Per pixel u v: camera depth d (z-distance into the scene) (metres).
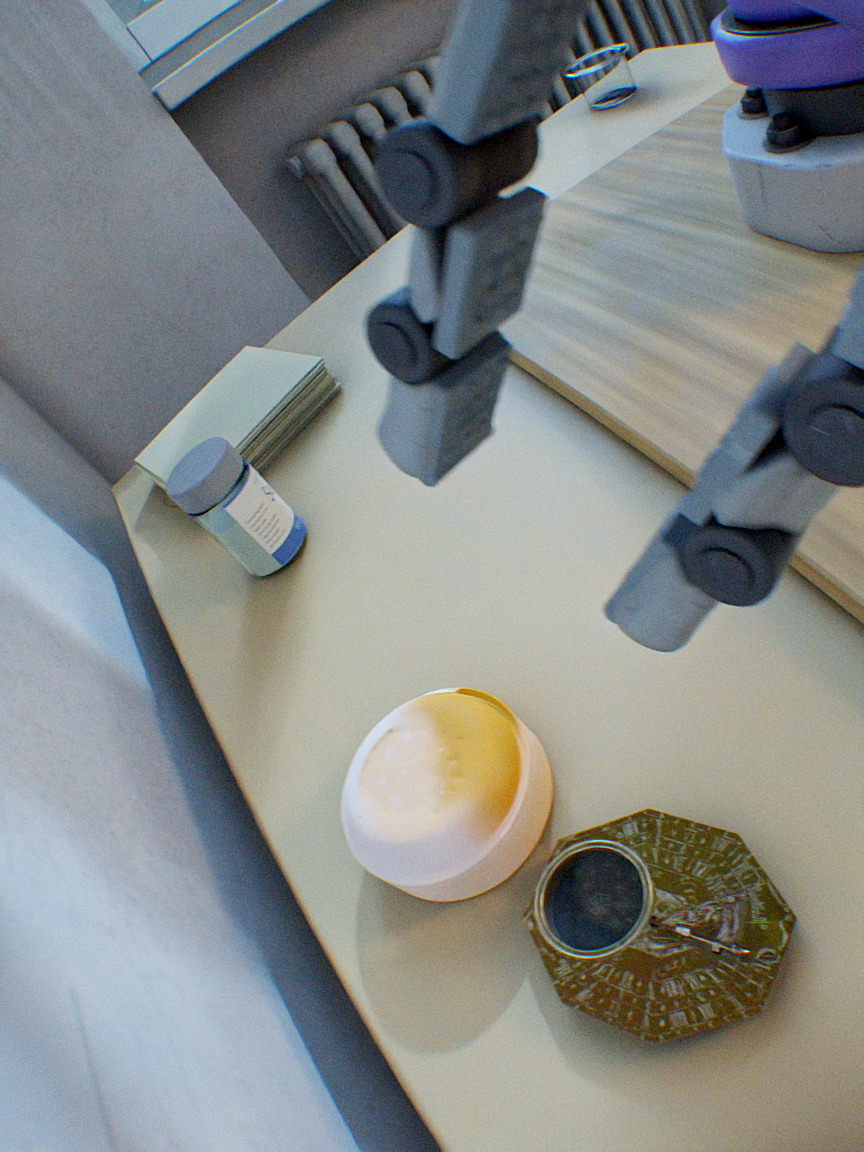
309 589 0.366
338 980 0.317
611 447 0.320
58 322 0.798
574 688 0.253
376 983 0.217
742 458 0.078
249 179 1.019
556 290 0.400
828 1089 0.139
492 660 0.280
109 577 0.558
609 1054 0.171
